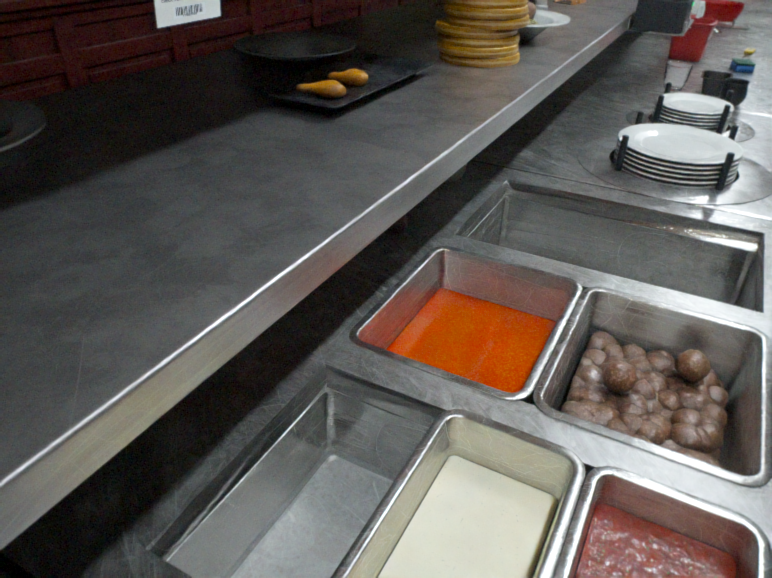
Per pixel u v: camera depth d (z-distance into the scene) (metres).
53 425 0.381
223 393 0.734
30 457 0.360
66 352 0.443
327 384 0.803
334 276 0.969
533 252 1.383
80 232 0.601
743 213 1.205
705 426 0.785
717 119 1.602
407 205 0.747
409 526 0.649
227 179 0.722
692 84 2.083
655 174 1.338
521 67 1.254
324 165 0.766
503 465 0.705
